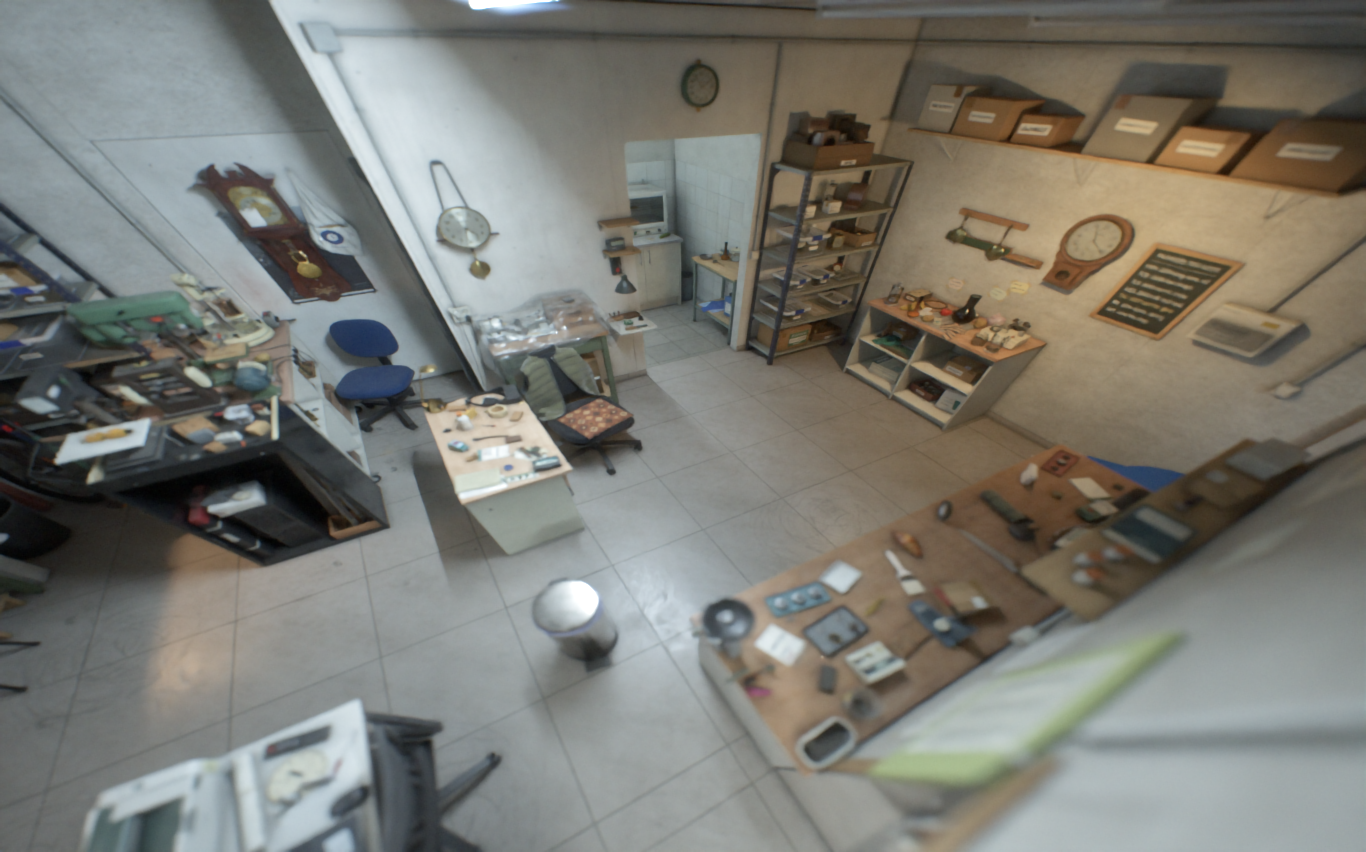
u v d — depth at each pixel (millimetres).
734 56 2547
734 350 4547
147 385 2112
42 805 1818
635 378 4150
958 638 1529
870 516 2980
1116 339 2817
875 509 3025
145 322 2127
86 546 2728
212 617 2408
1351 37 1751
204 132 2397
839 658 1527
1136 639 835
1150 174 2364
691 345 4609
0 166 2192
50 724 2029
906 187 3448
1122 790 418
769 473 3263
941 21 2786
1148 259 2518
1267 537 1010
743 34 2485
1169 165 2120
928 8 1492
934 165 3210
